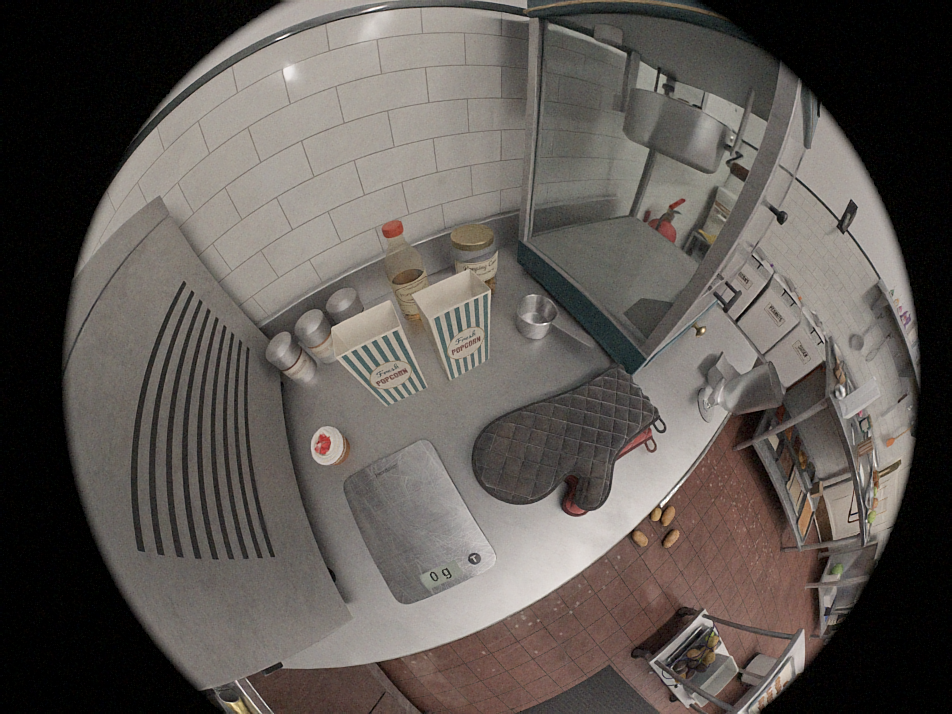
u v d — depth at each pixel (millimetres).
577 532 318
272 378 369
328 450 333
